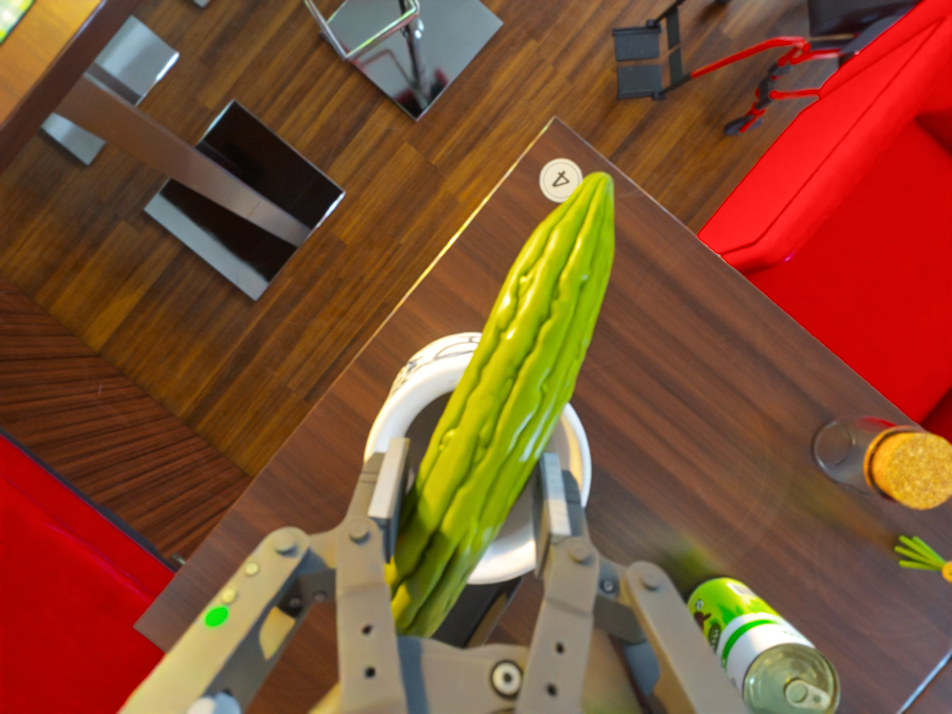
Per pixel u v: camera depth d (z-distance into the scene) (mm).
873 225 678
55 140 1491
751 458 480
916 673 488
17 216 1496
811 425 480
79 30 462
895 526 484
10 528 810
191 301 1510
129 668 818
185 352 1514
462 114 1503
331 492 476
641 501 480
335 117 1499
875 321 682
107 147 1494
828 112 620
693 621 121
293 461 475
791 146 650
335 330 1518
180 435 1445
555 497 154
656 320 475
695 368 477
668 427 478
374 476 160
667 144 1513
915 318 682
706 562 483
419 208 1510
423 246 1513
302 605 134
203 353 1515
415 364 374
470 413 155
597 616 135
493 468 154
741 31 1506
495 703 103
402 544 162
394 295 1517
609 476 479
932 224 680
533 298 155
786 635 387
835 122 571
